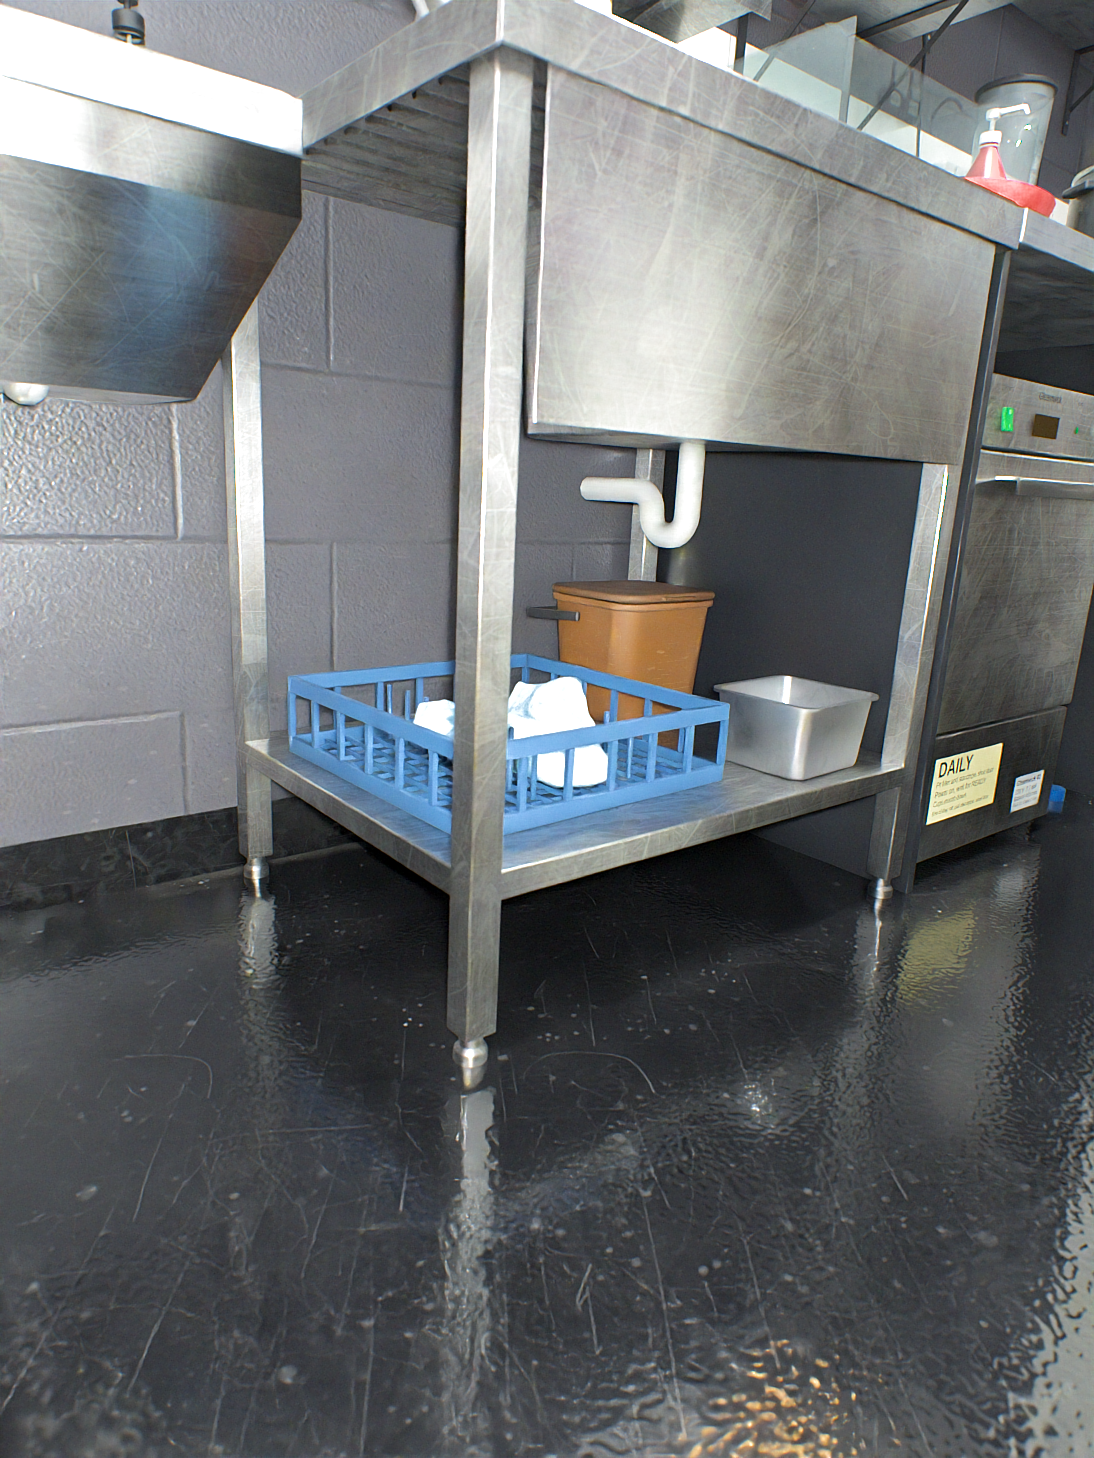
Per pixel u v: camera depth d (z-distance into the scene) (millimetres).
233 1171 766
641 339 822
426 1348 618
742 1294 672
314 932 1173
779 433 962
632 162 774
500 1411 579
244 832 1302
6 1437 549
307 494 1301
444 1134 822
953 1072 949
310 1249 693
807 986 1102
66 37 724
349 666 1401
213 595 1252
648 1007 1040
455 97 881
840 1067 948
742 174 852
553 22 696
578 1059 939
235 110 809
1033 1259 717
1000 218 1111
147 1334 618
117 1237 695
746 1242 720
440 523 1443
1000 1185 794
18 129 720
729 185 845
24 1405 568
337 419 1304
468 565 803
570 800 1023
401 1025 983
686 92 785
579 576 1640
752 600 1533
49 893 1203
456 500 1451
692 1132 840
